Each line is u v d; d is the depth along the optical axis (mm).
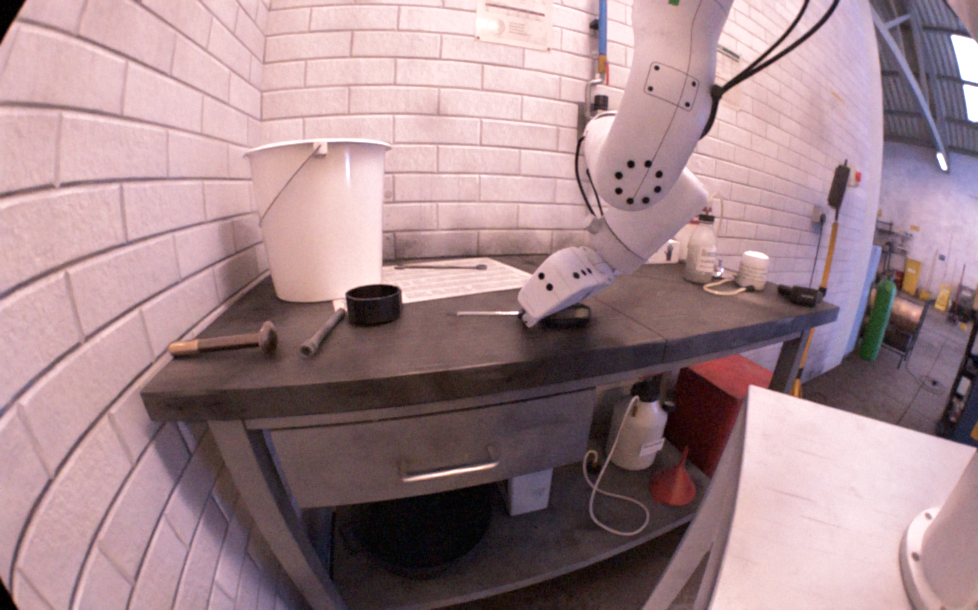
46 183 120
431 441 448
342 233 534
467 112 825
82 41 102
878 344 2179
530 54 816
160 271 335
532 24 784
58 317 152
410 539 833
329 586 518
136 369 273
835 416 264
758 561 144
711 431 1133
